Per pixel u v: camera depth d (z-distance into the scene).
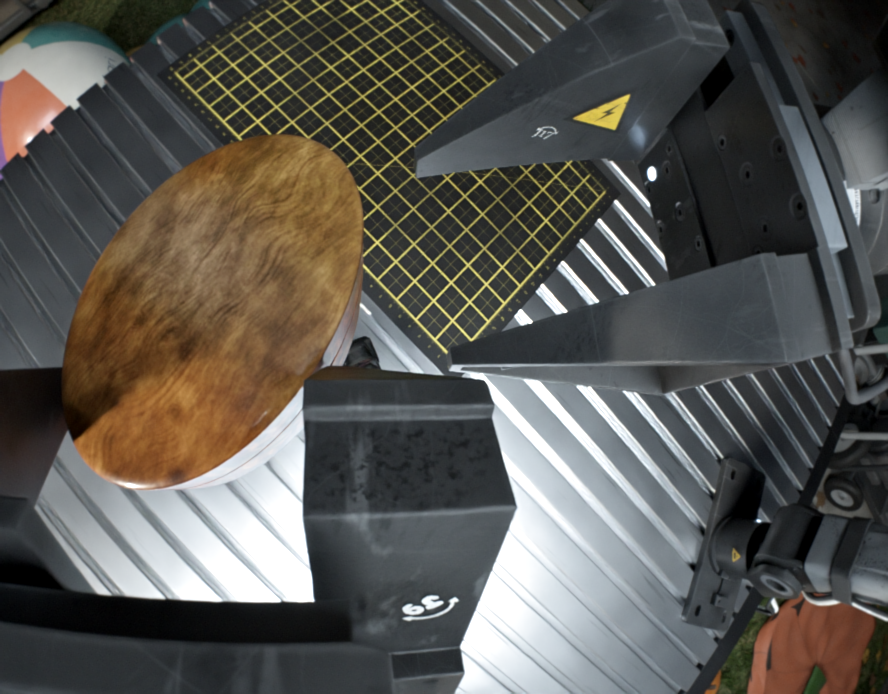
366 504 0.055
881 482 1.683
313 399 0.062
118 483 0.123
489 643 0.448
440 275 0.481
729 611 0.507
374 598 0.067
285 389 0.135
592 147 0.165
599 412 0.508
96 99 0.418
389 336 0.466
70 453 0.378
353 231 0.148
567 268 0.520
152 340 0.127
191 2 1.340
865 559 0.319
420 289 0.474
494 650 0.448
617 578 0.499
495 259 0.497
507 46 0.545
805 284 0.105
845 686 1.584
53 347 0.384
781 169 0.110
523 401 0.487
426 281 0.477
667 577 0.503
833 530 0.362
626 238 0.544
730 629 0.520
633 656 0.482
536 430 0.487
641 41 0.116
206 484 0.151
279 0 0.480
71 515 0.371
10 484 0.098
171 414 0.126
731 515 0.516
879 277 2.011
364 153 0.479
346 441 0.061
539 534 0.474
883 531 0.322
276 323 0.136
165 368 0.127
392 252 0.472
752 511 0.522
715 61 0.120
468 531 0.059
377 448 0.061
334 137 0.474
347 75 0.486
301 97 0.471
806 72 2.112
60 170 0.402
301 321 0.138
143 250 0.133
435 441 0.063
